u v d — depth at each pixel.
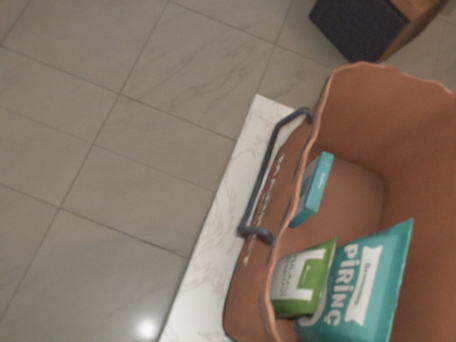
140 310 1.433
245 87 1.753
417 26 1.701
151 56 1.732
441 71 1.929
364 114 0.607
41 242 1.453
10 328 1.359
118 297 1.435
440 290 0.484
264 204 0.611
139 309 1.433
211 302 0.640
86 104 1.627
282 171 0.579
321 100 0.505
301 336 0.612
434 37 1.984
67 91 1.632
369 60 1.727
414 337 0.489
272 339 0.425
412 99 0.550
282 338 0.635
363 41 1.695
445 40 1.988
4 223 1.452
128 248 1.488
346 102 0.601
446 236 0.504
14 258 1.423
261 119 0.746
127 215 1.523
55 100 1.614
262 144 0.732
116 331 1.402
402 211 0.649
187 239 1.528
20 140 1.547
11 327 1.360
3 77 1.611
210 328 0.628
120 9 1.777
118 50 1.718
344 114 0.624
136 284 1.456
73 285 1.425
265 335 0.443
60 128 1.583
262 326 0.430
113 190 1.542
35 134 1.562
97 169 1.557
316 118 0.493
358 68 0.525
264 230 0.435
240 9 1.868
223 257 0.663
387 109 0.584
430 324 0.468
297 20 1.896
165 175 1.589
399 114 0.582
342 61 1.865
